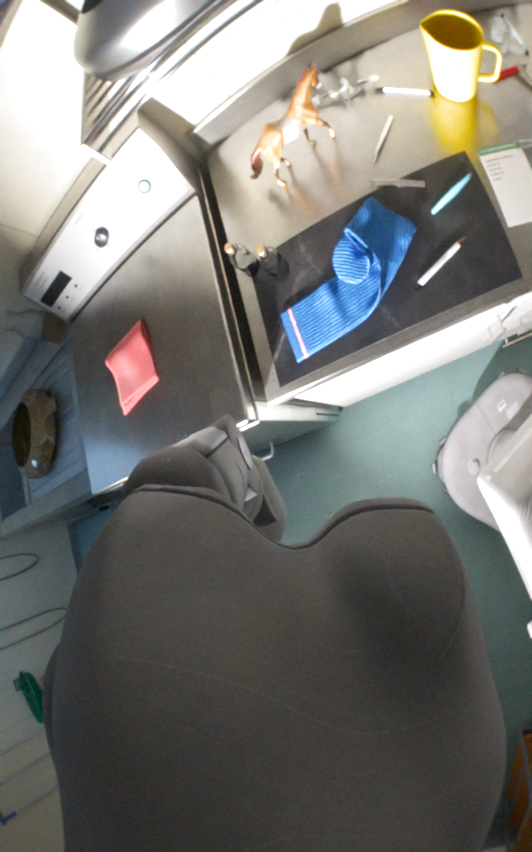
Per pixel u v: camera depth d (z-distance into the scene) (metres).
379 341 0.546
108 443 0.867
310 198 0.594
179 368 0.725
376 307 0.542
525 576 0.424
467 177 0.421
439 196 0.463
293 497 1.601
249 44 0.472
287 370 0.635
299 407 0.917
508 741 0.991
